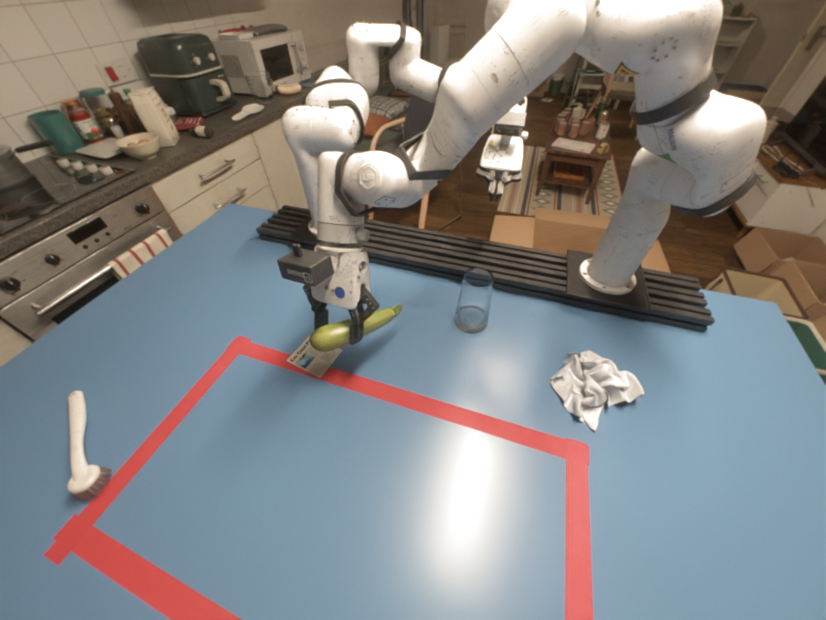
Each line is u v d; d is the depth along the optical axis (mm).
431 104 2152
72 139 1289
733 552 442
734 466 519
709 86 416
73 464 504
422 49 4913
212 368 670
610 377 587
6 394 636
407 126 2291
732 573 427
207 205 1462
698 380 629
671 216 2525
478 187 2913
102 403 619
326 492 507
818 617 394
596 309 760
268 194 1800
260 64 1723
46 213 966
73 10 1284
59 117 1238
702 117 430
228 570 441
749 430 559
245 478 523
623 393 582
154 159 1242
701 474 512
